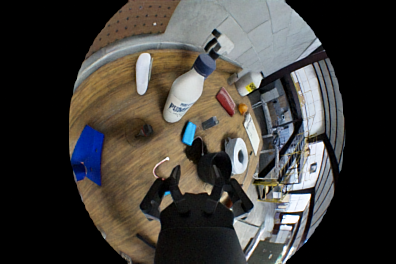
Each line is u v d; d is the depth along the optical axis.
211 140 0.368
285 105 4.885
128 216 0.102
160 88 0.266
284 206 4.558
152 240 0.110
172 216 0.058
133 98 0.197
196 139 0.322
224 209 0.071
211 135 0.374
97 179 0.063
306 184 4.136
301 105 2.416
